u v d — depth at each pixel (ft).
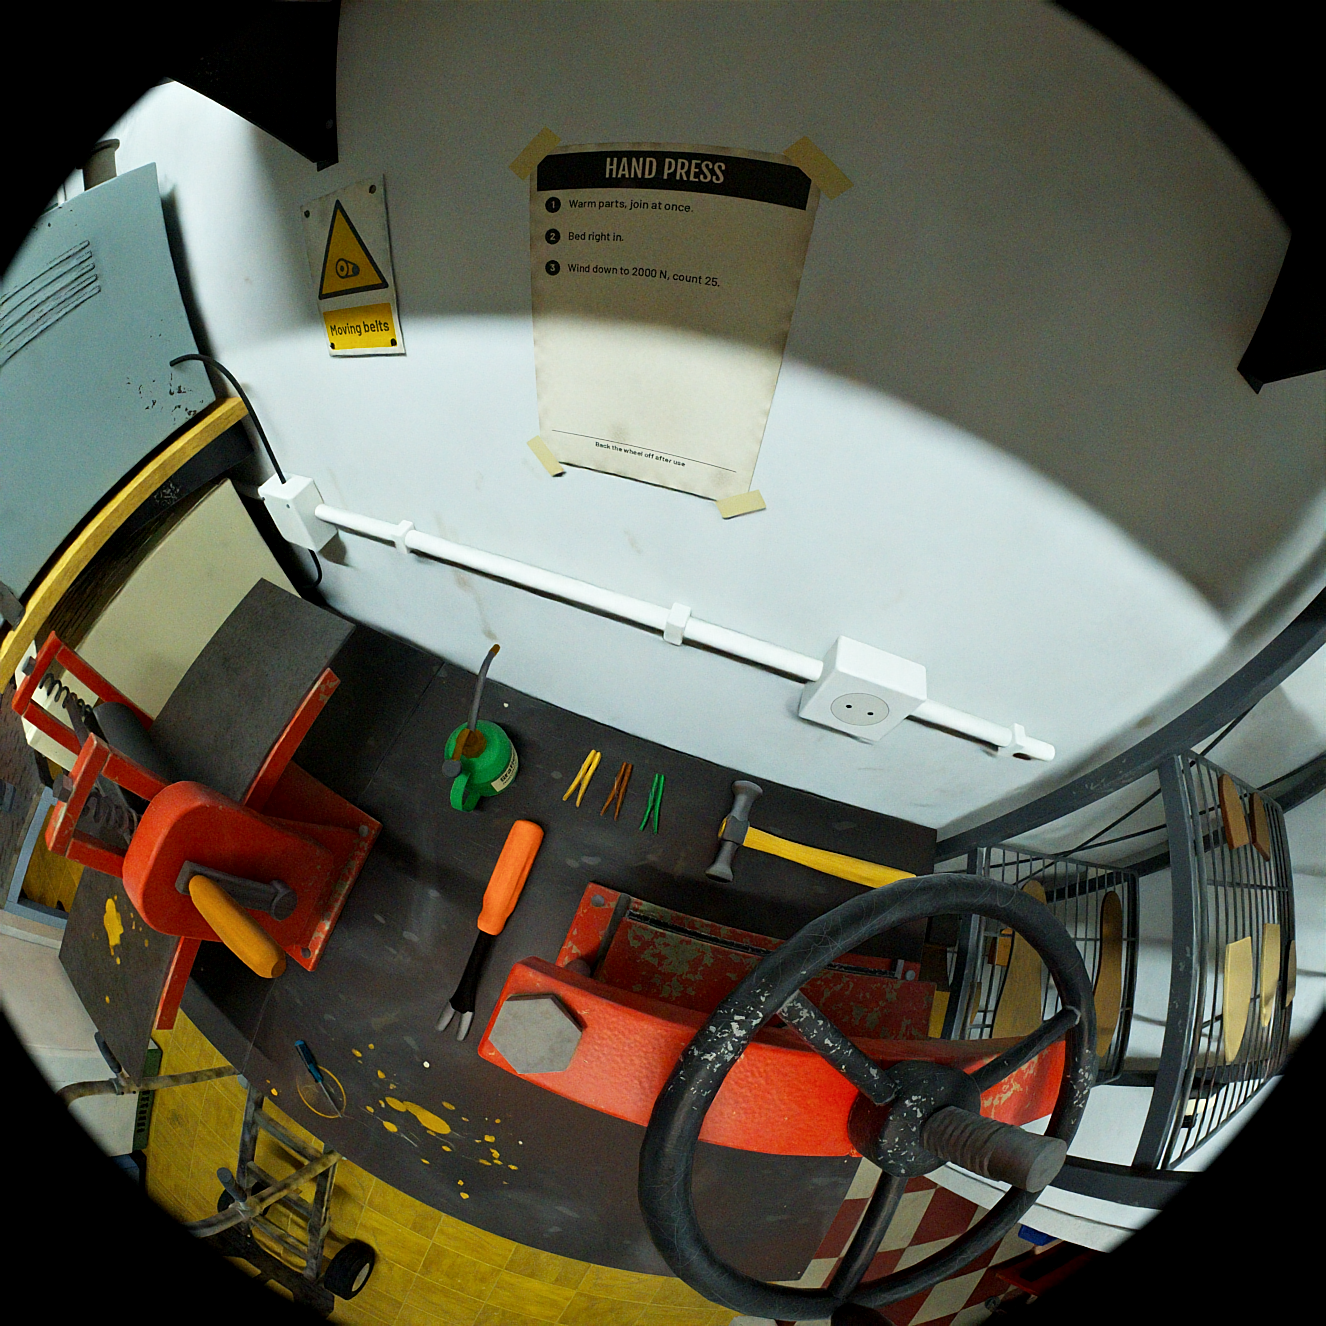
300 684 1.055
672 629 1.200
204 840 0.578
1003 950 1.882
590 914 1.342
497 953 1.266
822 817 1.695
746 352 0.646
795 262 0.496
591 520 1.088
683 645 1.372
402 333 0.767
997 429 0.574
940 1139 0.250
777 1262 0.482
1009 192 0.269
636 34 0.216
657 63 0.263
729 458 0.827
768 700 1.454
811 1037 0.411
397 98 0.289
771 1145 0.363
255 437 1.204
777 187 0.405
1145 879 1.318
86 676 0.564
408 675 1.865
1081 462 0.528
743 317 0.598
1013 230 0.314
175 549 1.007
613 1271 1.241
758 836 1.552
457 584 1.533
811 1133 0.372
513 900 1.331
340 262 0.604
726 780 1.760
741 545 0.999
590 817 1.616
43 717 0.392
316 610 1.212
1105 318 0.329
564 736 1.798
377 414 0.986
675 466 0.882
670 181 0.435
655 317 0.639
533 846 1.444
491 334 0.740
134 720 0.692
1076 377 0.430
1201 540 0.453
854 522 0.846
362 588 1.864
